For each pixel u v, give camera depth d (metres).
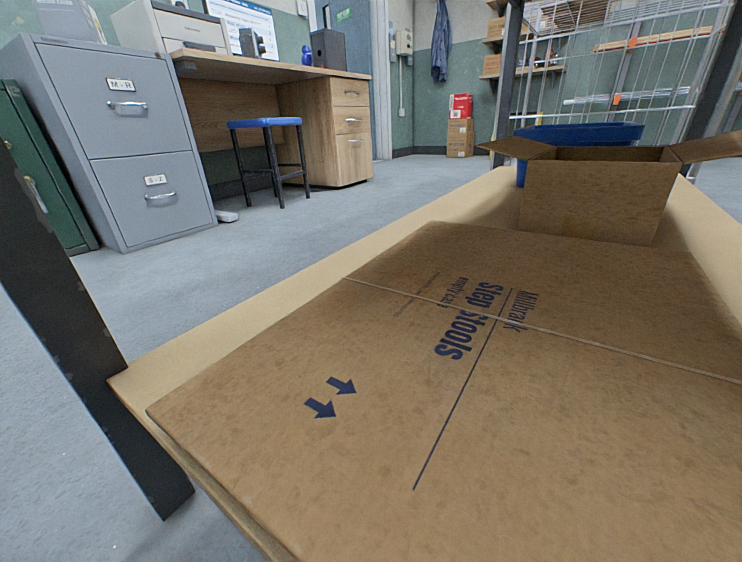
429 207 0.793
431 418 0.203
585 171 0.493
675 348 0.250
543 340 0.267
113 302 0.873
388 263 0.430
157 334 0.721
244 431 0.201
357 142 2.188
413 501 0.159
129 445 0.319
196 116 1.736
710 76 0.955
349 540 0.145
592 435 0.186
